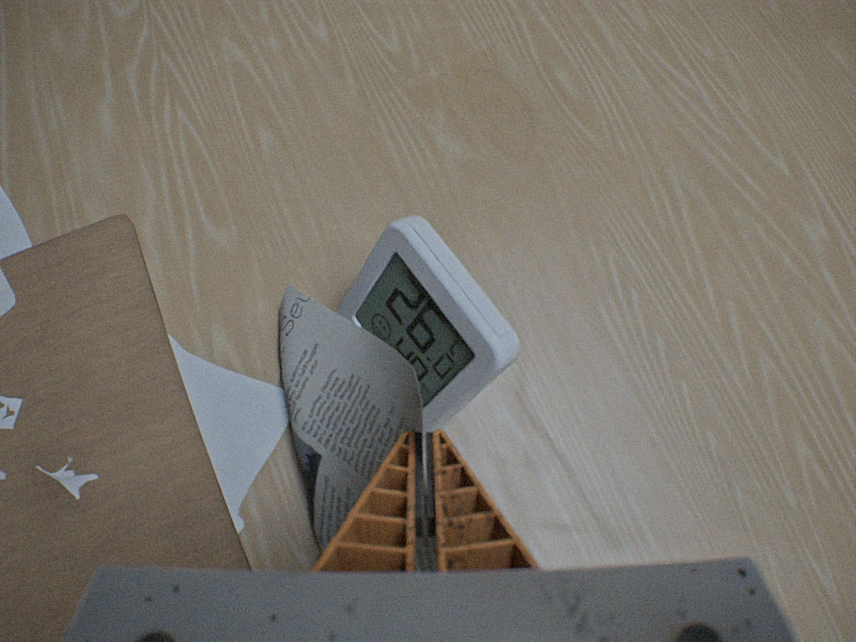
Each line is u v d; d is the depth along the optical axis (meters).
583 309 0.266
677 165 0.296
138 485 0.222
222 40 0.298
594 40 0.319
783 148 0.308
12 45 0.288
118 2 0.302
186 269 0.256
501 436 0.245
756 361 0.265
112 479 0.221
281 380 0.244
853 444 0.256
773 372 0.264
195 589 0.089
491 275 0.267
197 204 0.266
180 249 0.259
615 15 0.327
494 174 0.284
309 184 0.274
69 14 0.297
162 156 0.273
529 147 0.291
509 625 0.083
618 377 0.257
